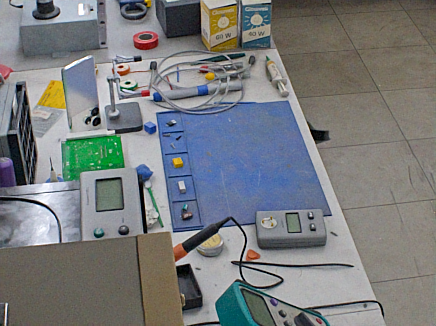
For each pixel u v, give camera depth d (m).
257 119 1.619
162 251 0.608
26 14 1.844
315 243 1.322
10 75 1.778
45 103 1.683
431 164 2.777
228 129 1.593
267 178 1.470
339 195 2.653
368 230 2.516
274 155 1.524
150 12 2.005
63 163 1.443
